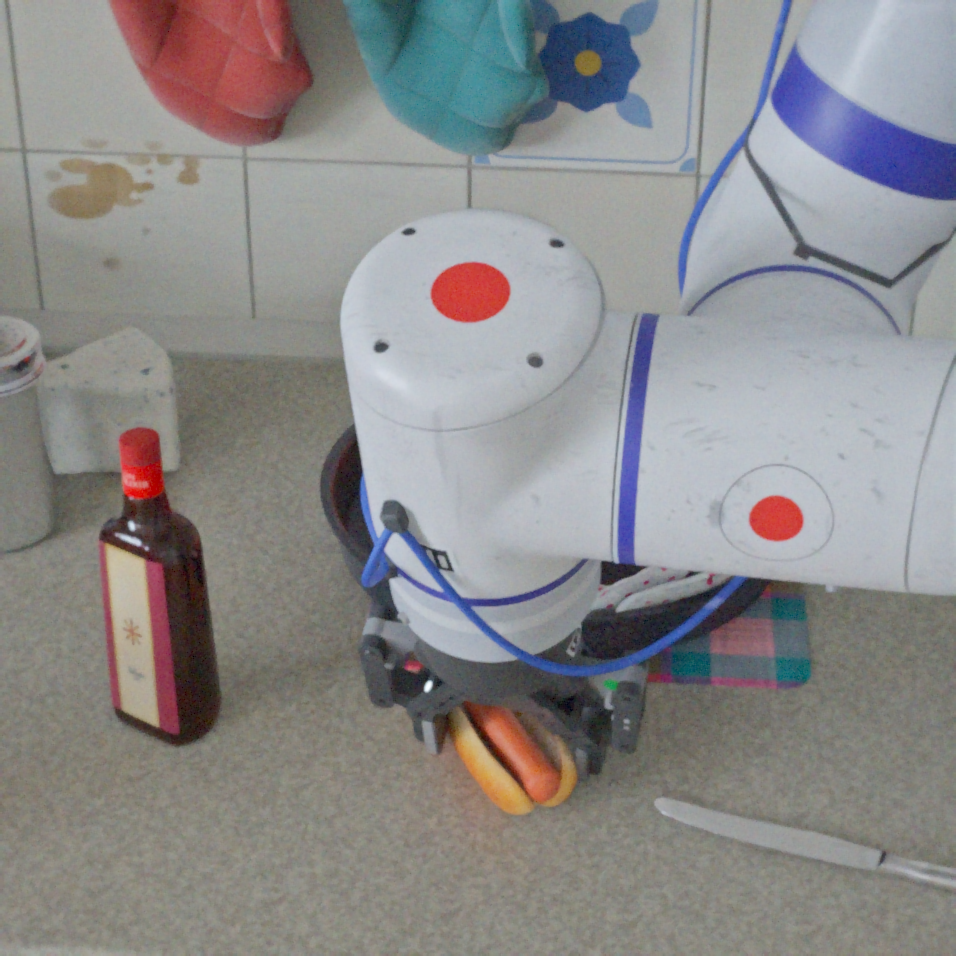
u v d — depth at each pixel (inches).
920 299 54.59
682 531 30.55
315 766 41.86
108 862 39.34
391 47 50.10
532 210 54.16
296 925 37.93
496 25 49.49
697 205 37.07
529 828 40.28
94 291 56.48
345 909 38.30
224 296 56.24
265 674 44.50
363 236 54.95
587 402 30.01
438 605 33.60
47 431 47.99
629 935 37.76
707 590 44.62
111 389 50.11
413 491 31.00
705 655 45.07
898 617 46.47
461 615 33.59
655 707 43.60
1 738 42.54
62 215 55.34
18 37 52.76
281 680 44.32
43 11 52.34
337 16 51.79
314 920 38.04
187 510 50.13
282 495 50.75
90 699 43.69
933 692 44.10
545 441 29.97
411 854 39.61
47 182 54.86
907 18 31.79
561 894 38.69
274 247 55.34
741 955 37.33
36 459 47.70
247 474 51.59
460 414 29.03
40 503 48.29
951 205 33.83
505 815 40.61
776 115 34.05
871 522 29.89
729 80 51.85
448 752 42.27
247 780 41.46
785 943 37.60
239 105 51.23
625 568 47.77
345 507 49.50
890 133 32.68
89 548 48.67
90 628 45.90
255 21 49.98
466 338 29.32
